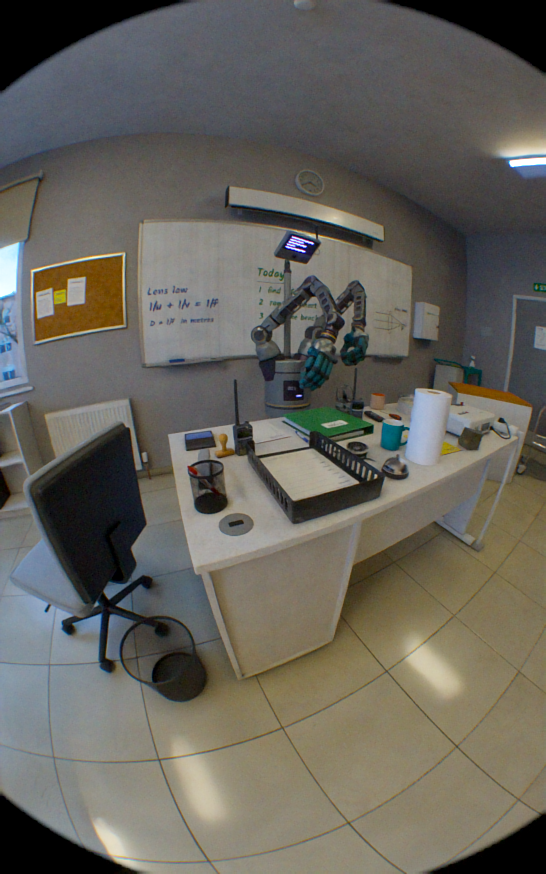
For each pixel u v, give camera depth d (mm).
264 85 700
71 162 861
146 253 1542
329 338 1211
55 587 581
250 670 758
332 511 586
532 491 1844
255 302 2069
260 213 1779
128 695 609
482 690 569
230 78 592
